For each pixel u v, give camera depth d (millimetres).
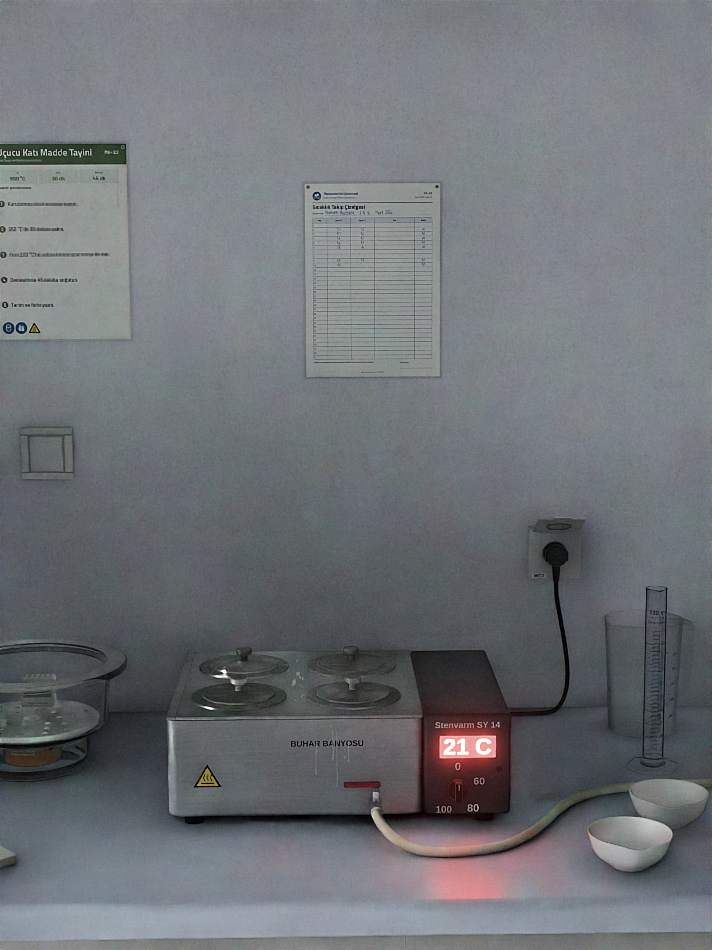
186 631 2519
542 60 2404
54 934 1793
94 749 2344
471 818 2058
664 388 2480
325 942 1847
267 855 1938
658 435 2490
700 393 2482
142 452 2477
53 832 2016
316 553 2505
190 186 2420
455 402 2476
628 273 2453
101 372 2458
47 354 2452
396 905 1800
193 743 2008
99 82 2395
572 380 2475
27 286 2434
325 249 2436
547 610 2526
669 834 1894
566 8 2394
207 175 2418
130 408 2467
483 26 2395
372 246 2436
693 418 2487
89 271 2433
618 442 2490
